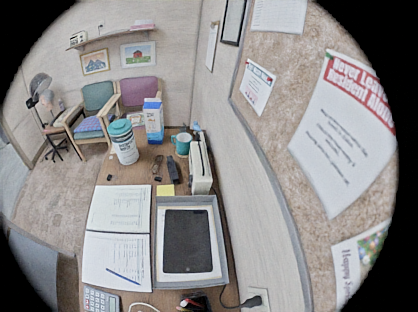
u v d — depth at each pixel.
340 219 0.109
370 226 0.062
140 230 0.487
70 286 0.652
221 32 0.462
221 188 0.638
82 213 1.154
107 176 0.616
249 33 0.270
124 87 1.393
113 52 1.108
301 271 0.146
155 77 1.396
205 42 0.842
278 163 0.246
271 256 0.254
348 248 0.082
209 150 0.817
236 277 0.418
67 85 1.213
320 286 0.103
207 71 0.839
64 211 1.112
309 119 0.162
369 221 0.065
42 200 1.102
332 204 0.124
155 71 1.395
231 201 0.516
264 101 0.274
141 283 0.363
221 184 0.638
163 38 1.108
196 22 0.999
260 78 0.274
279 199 0.232
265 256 0.277
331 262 0.103
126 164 0.689
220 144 0.644
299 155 0.189
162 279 0.385
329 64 0.100
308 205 0.169
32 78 0.851
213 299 0.357
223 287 0.388
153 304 0.326
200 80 1.111
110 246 0.426
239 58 0.355
